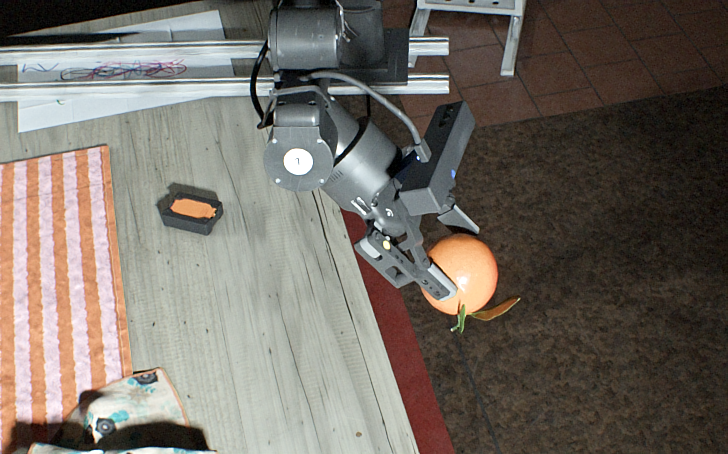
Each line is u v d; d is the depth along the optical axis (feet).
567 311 7.606
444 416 7.052
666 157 8.647
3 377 4.177
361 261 8.022
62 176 4.966
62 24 10.332
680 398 7.047
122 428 3.987
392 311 7.681
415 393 7.187
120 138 5.153
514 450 6.846
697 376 7.161
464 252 3.694
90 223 4.745
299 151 3.307
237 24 5.749
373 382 4.110
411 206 3.379
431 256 3.729
